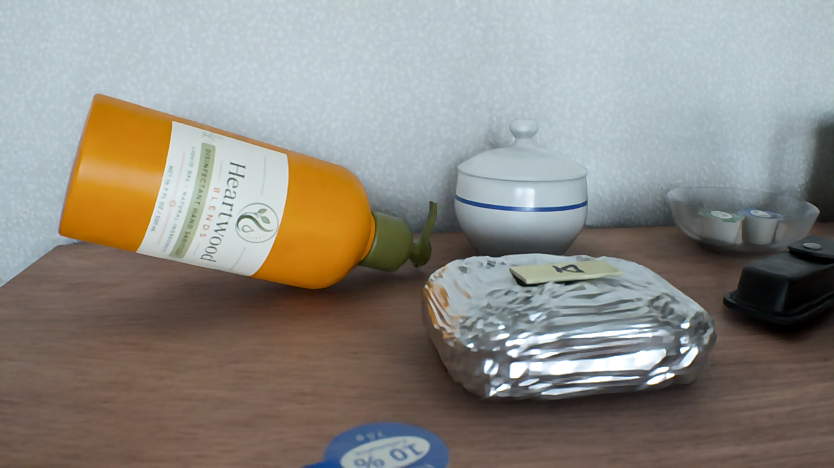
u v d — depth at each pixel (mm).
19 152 498
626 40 551
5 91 483
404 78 532
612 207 588
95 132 296
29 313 350
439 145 550
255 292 395
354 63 523
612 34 548
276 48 511
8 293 382
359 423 247
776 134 596
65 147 503
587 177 577
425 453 186
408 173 553
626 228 567
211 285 407
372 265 413
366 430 199
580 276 284
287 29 508
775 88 584
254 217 339
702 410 252
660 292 268
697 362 260
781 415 244
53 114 495
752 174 602
